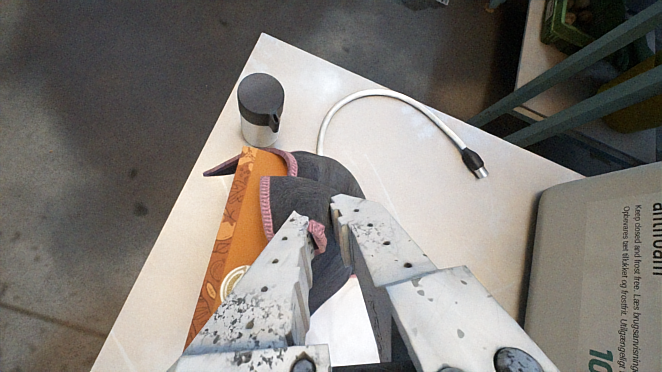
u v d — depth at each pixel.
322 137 0.284
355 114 0.304
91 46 1.153
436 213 0.297
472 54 1.559
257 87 0.210
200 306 0.122
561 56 1.274
